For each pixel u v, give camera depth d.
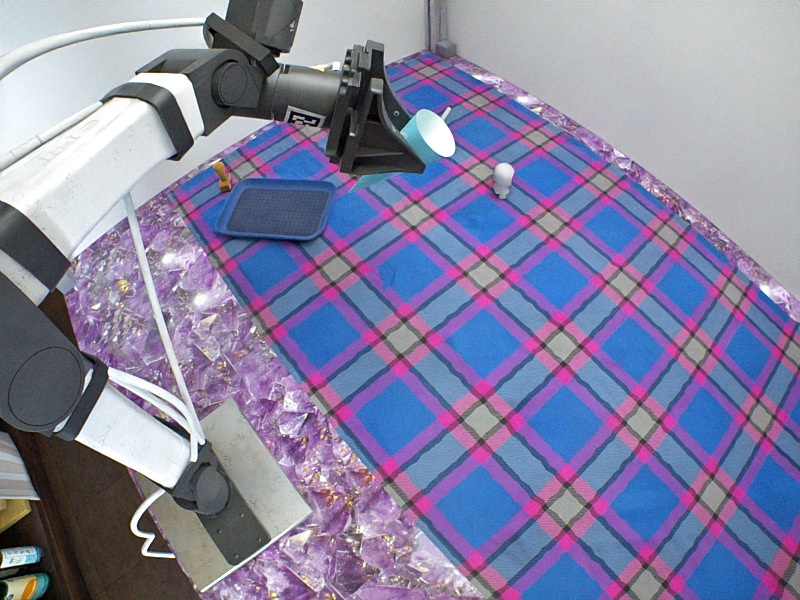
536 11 0.772
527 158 0.845
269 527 0.527
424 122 0.454
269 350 0.667
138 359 0.665
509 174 0.737
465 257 0.733
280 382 0.642
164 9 0.590
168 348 0.376
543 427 0.596
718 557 0.482
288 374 0.647
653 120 0.738
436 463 0.579
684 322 0.662
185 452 0.413
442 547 0.526
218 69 0.288
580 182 0.812
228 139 0.889
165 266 0.754
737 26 0.509
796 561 0.472
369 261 0.736
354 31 0.893
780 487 0.518
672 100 0.673
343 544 0.531
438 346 0.660
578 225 0.760
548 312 0.680
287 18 0.338
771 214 0.634
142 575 1.168
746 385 0.601
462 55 1.035
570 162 0.839
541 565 0.506
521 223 0.765
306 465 0.583
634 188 0.803
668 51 0.614
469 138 0.876
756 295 0.681
